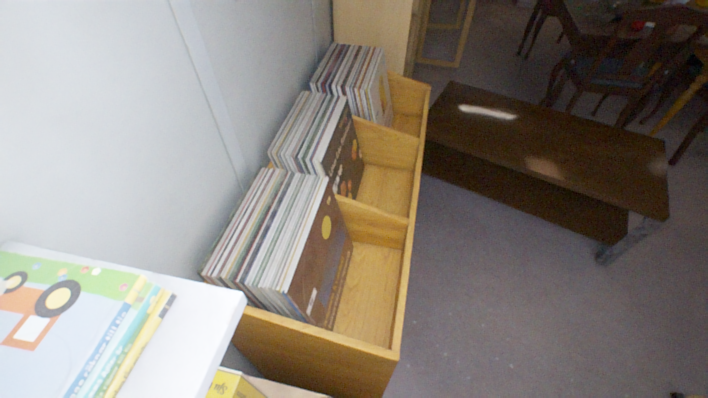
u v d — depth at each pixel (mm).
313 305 745
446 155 2058
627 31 1884
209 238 724
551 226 1904
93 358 228
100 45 405
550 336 1502
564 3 2169
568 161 1619
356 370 834
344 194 1047
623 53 1956
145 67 477
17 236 350
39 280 263
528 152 1661
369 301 926
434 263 1744
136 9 446
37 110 349
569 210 1775
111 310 248
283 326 677
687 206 2005
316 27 1190
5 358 225
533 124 1812
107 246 465
